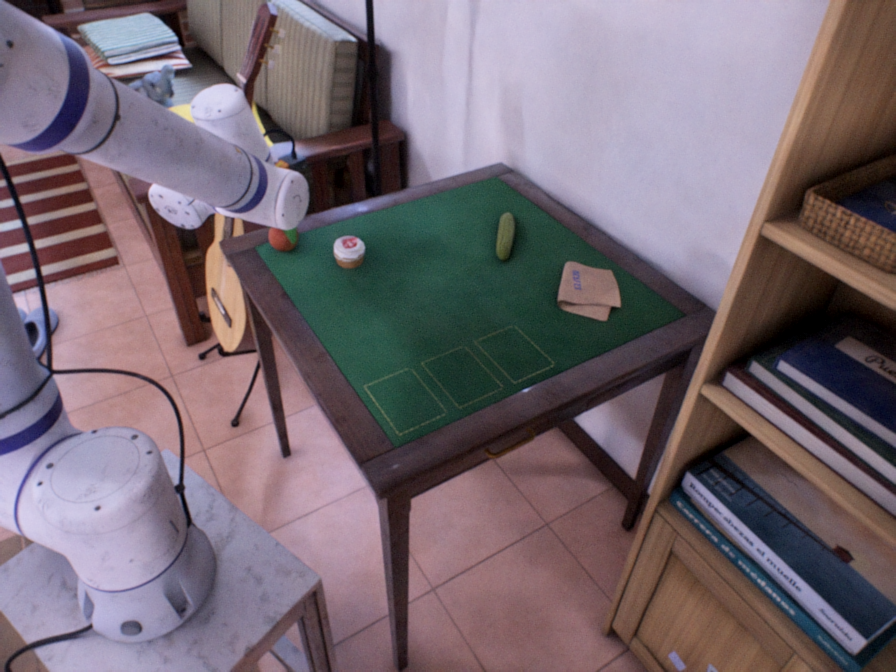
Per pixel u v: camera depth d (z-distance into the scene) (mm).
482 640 1559
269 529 1771
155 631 985
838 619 983
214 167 928
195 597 1016
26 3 4098
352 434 1085
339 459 1951
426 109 2140
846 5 684
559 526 1794
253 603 1040
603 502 1854
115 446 913
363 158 2370
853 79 771
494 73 1769
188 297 2194
